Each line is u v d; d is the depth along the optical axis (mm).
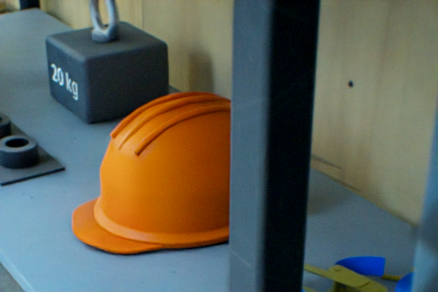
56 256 1166
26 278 1123
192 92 1220
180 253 1165
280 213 598
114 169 1171
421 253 315
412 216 1252
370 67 1242
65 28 1981
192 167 1137
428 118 1174
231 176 609
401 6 1160
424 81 1162
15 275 1151
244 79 563
